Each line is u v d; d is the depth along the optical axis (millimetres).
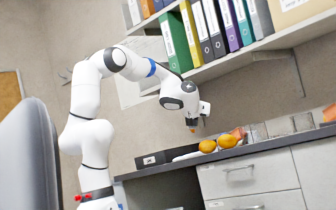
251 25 2239
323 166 1730
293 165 1819
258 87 2620
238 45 2273
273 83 2546
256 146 1917
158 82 2966
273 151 1878
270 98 2570
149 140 3354
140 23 2796
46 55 4246
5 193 1137
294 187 1827
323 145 1720
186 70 2614
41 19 4273
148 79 2928
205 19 2419
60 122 4185
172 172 2876
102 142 1921
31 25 4229
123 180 2605
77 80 2033
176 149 2530
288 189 1848
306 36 2238
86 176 1949
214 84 2852
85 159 1945
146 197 2741
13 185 1053
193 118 2483
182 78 2458
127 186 2688
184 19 2514
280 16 2127
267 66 2563
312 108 2396
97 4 3635
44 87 4172
